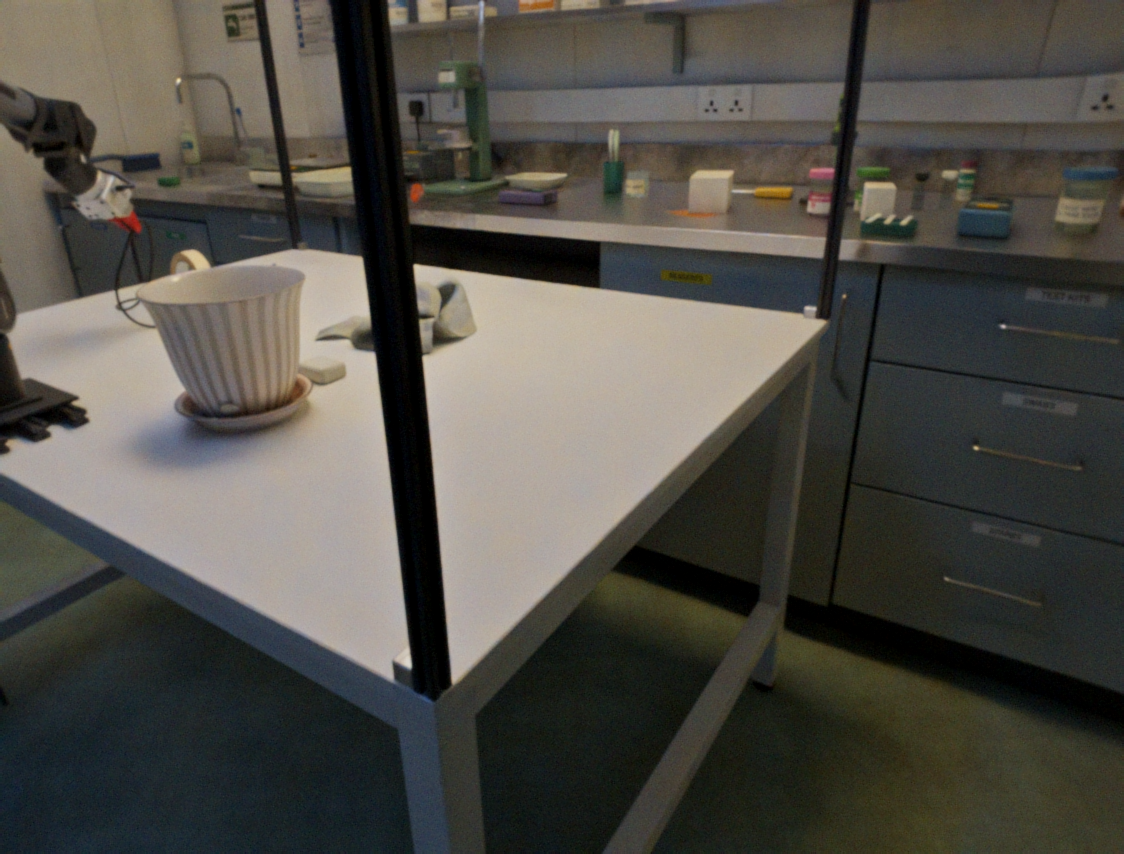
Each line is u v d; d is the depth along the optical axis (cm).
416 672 50.9
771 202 174.8
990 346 128.7
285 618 59.8
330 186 204.0
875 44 179.8
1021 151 170.2
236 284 99.1
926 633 161.8
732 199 181.3
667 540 180.7
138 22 296.4
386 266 39.2
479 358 114.9
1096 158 163.5
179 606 188.9
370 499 76.4
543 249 248.6
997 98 166.8
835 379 141.5
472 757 58.7
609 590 188.4
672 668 163.3
